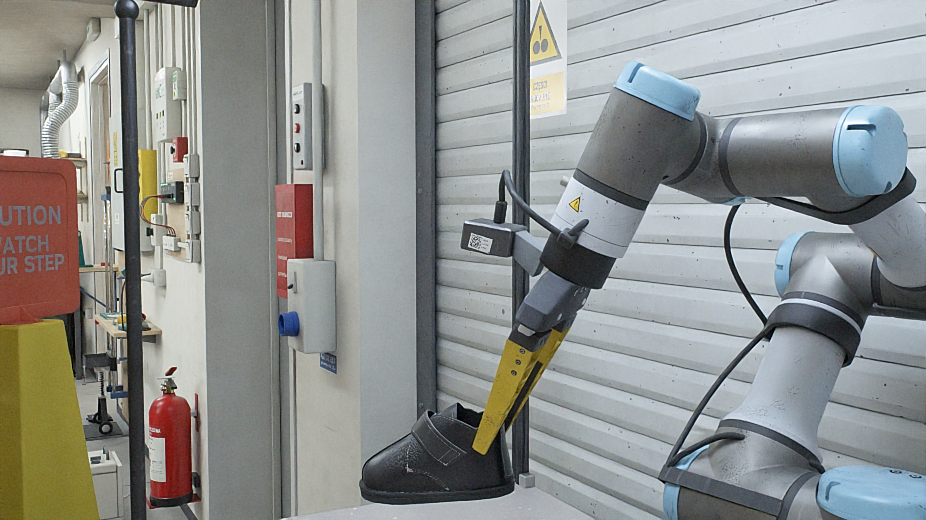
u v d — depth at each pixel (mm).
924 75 867
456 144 1727
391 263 1840
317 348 1909
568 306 683
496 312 1607
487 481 728
